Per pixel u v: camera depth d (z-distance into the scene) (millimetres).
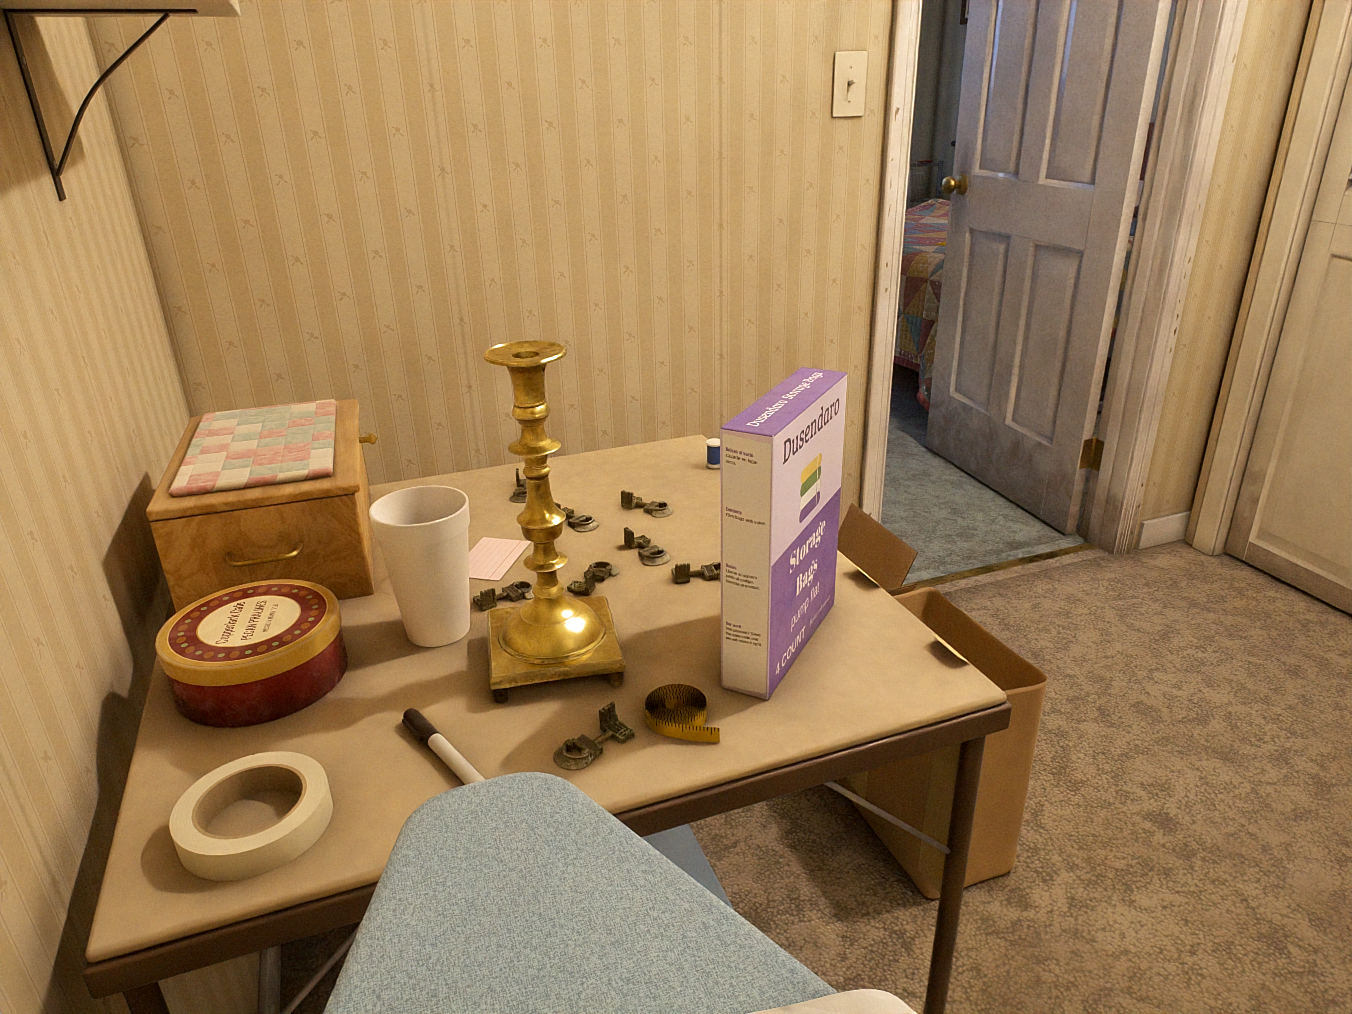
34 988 616
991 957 1424
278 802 741
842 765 801
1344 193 2109
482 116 1574
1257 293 2300
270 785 752
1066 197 2478
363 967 412
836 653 914
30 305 862
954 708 833
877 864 1596
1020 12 2543
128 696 944
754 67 1705
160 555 949
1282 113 2192
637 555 1111
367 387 1684
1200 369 2433
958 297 3013
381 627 976
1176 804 1710
